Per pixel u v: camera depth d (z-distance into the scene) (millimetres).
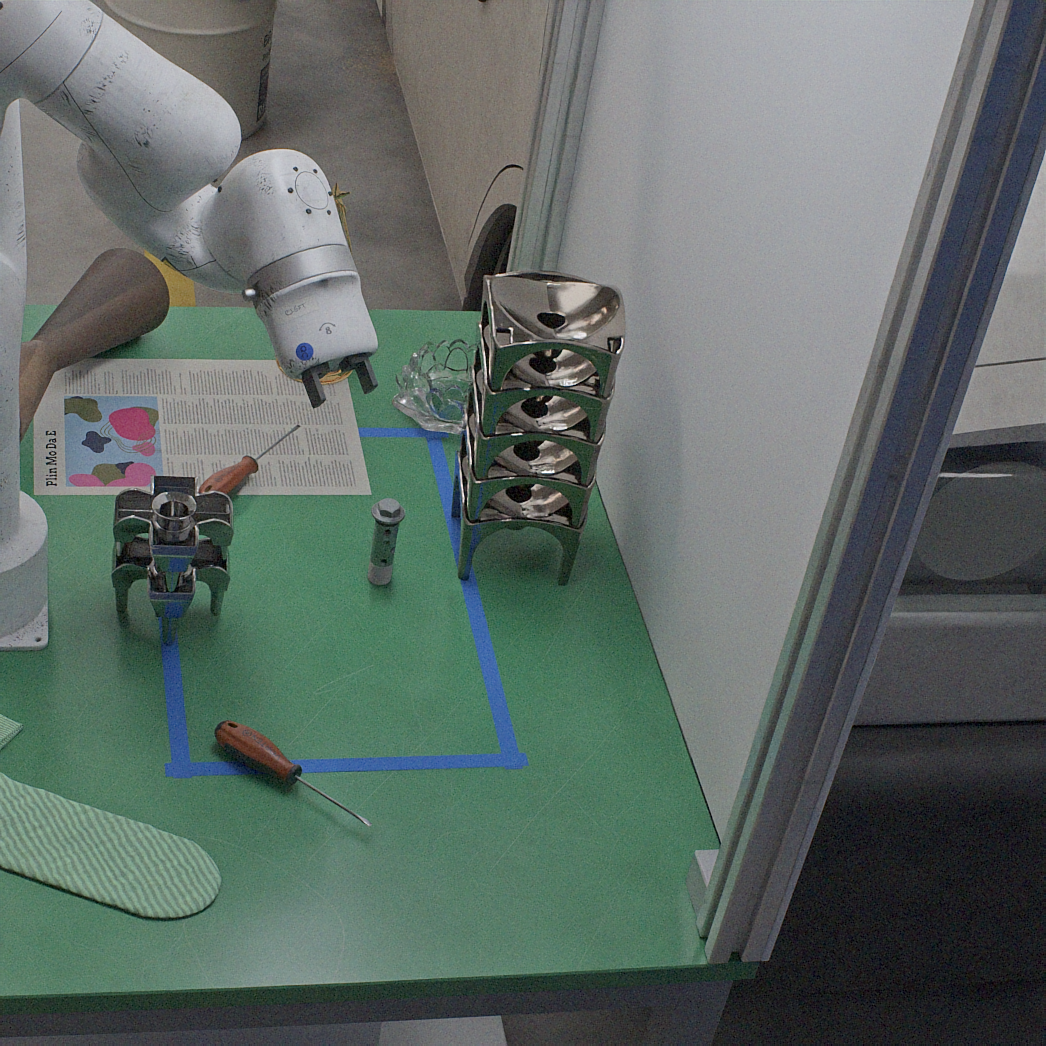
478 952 1439
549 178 1976
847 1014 2411
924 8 1189
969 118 1046
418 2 3104
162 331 1994
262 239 1427
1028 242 1666
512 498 1781
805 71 1377
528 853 1520
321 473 1849
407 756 1583
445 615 1719
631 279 1782
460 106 2778
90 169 1415
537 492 1763
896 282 1139
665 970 1452
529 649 1700
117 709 1581
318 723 1599
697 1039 1531
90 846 1461
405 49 3224
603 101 1865
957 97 1059
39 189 3654
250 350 1988
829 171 1338
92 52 1337
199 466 1833
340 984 1401
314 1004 1426
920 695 1811
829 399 1342
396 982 1410
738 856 1396
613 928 1473
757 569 1476
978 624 1767
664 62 1685
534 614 1735
